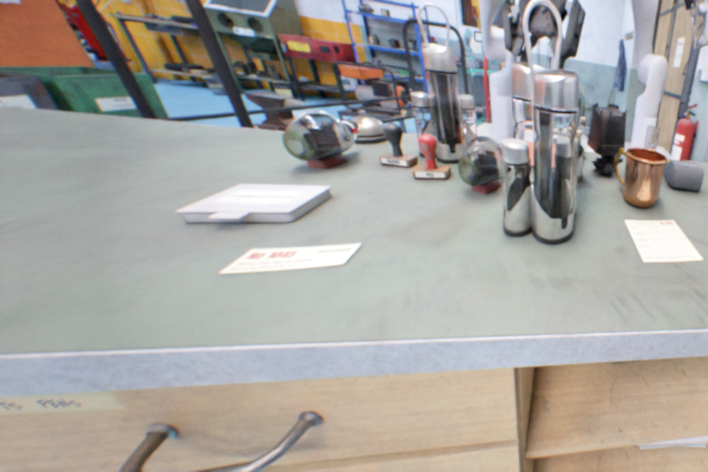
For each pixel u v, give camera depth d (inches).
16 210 12.22
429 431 12.29
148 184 14.59
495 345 9.74
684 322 11.51
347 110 111.99
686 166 24.28
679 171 24.06
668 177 25.84
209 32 30.45
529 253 14.05
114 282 9.47
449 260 12.77
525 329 10.14
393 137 20.06
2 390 7.55
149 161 17.35
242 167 17.54
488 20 30.73
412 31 191.54
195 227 12.31
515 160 13.51
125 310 8.69
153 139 20.06
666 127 146.27
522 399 13.91
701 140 80.04
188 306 9.09
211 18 155.88
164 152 18.62
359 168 19.78
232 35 161.28
